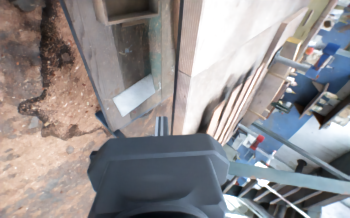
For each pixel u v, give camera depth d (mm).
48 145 1025
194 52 214
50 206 1328
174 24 942
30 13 655
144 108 1173
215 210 98
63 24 750
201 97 313
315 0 1547
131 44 804
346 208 3219
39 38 717
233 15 235
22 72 735
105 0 606
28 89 787
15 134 848
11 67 698
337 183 2122
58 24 738
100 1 546
